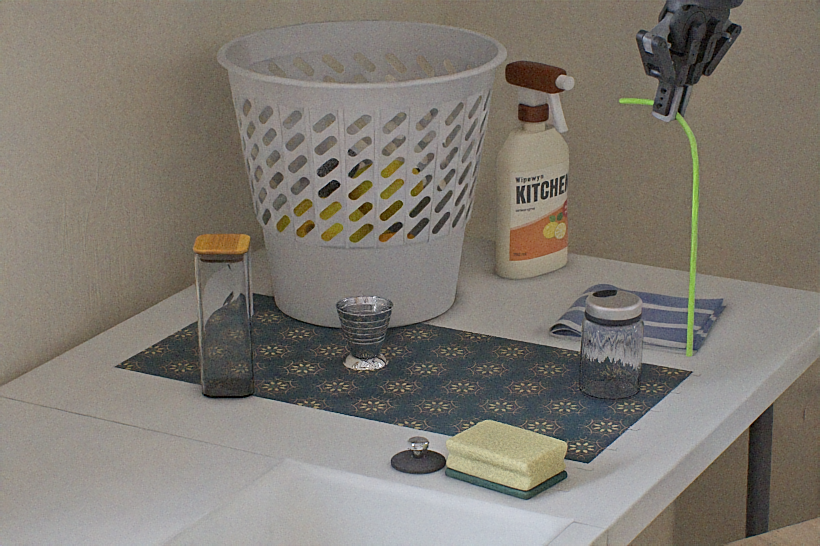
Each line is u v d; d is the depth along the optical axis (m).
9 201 2.132
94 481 1.914
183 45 2.349
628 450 1.970
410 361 2.175
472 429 1.927
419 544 1.908
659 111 1.961
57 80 2.164
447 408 2.063
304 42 2.356
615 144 2.820
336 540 1.949
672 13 1.903
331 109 2.128
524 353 2.193
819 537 1.945
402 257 2.224
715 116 2.739
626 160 2.820
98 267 2.286
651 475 1.919
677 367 2.157
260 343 2.224
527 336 2.240
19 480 1.916
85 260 2.263
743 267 2.796
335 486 1.934
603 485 1.901
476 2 2.841
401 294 2.245
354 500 1.928
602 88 2.800
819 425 2.824
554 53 2.814
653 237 2.842
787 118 2.694
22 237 2.161
